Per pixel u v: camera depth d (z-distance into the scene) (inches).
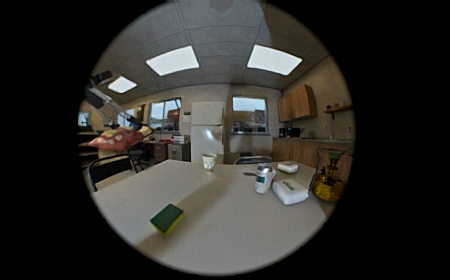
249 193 10.33
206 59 52.48
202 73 71.17
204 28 25.87
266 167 10.05
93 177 6.47
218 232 4.58
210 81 86.33
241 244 3.27
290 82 63.27
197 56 48.53
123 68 36.81
